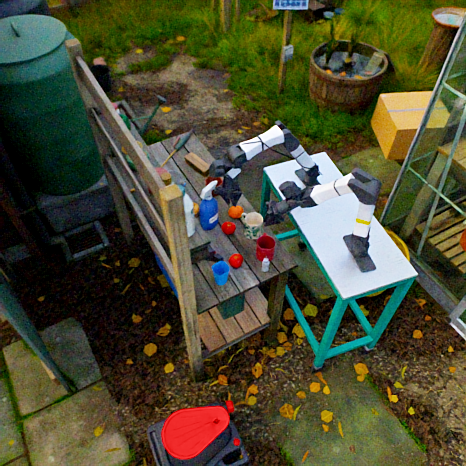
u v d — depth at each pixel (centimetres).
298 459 220.3
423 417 232.2
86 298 279.1
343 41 390.7
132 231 282.9
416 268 280.1
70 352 256.7
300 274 288.3
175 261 153.9
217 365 250.8
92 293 281.3
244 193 334.5
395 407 235.6
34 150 257.4
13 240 266.7
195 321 191.8
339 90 362.2
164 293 280.6
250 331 233.6
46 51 223.6
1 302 167.4
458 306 254.2
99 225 312.7
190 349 210.2
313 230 204.1
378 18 484.2
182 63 449.2
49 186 283.0
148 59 452.0
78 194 292.1
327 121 376.6
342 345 235.4
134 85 426.1
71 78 238.8
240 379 245.7
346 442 224.9
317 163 232.5
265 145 184.6
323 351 222.9
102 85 410.5
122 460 220.8
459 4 522.4
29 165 269.5
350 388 241.9
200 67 442.1
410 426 229.5
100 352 256.6
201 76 434.7
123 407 236.9
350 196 217.3
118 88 422.8
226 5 443.9
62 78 233.6
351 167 351.1
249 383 244.3
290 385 243.2
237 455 221.9
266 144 186.5
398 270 189.9
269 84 407.0
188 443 189.9
